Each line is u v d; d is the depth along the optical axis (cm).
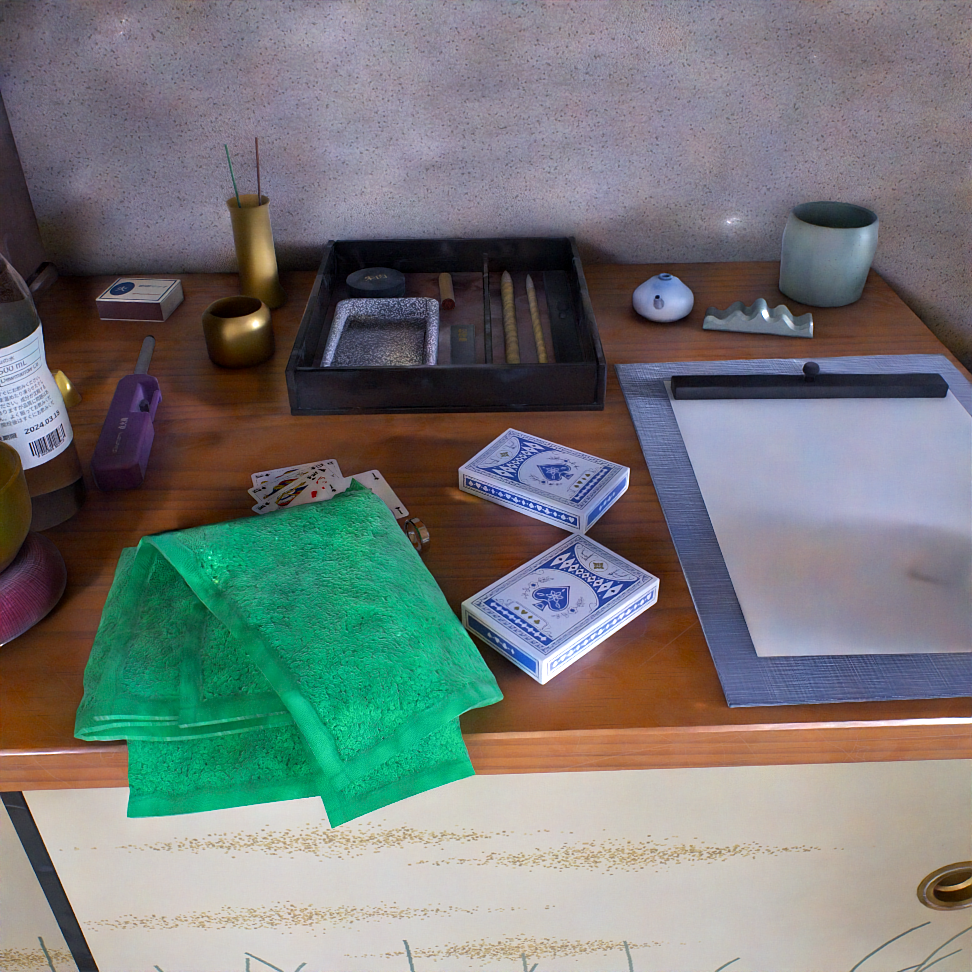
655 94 86.9
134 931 64.6
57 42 82.9
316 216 92.1
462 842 60.4
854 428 69.0
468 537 59.6
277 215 91.9
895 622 52.4
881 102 88.0
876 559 56.8
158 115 86.5
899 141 90.0
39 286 88.8
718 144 89.6
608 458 66.7
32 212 89.6
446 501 62.7
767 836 61.1
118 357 79.9
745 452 66.5
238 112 86.6
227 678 45.5
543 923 65.6
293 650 45.3
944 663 50.0
